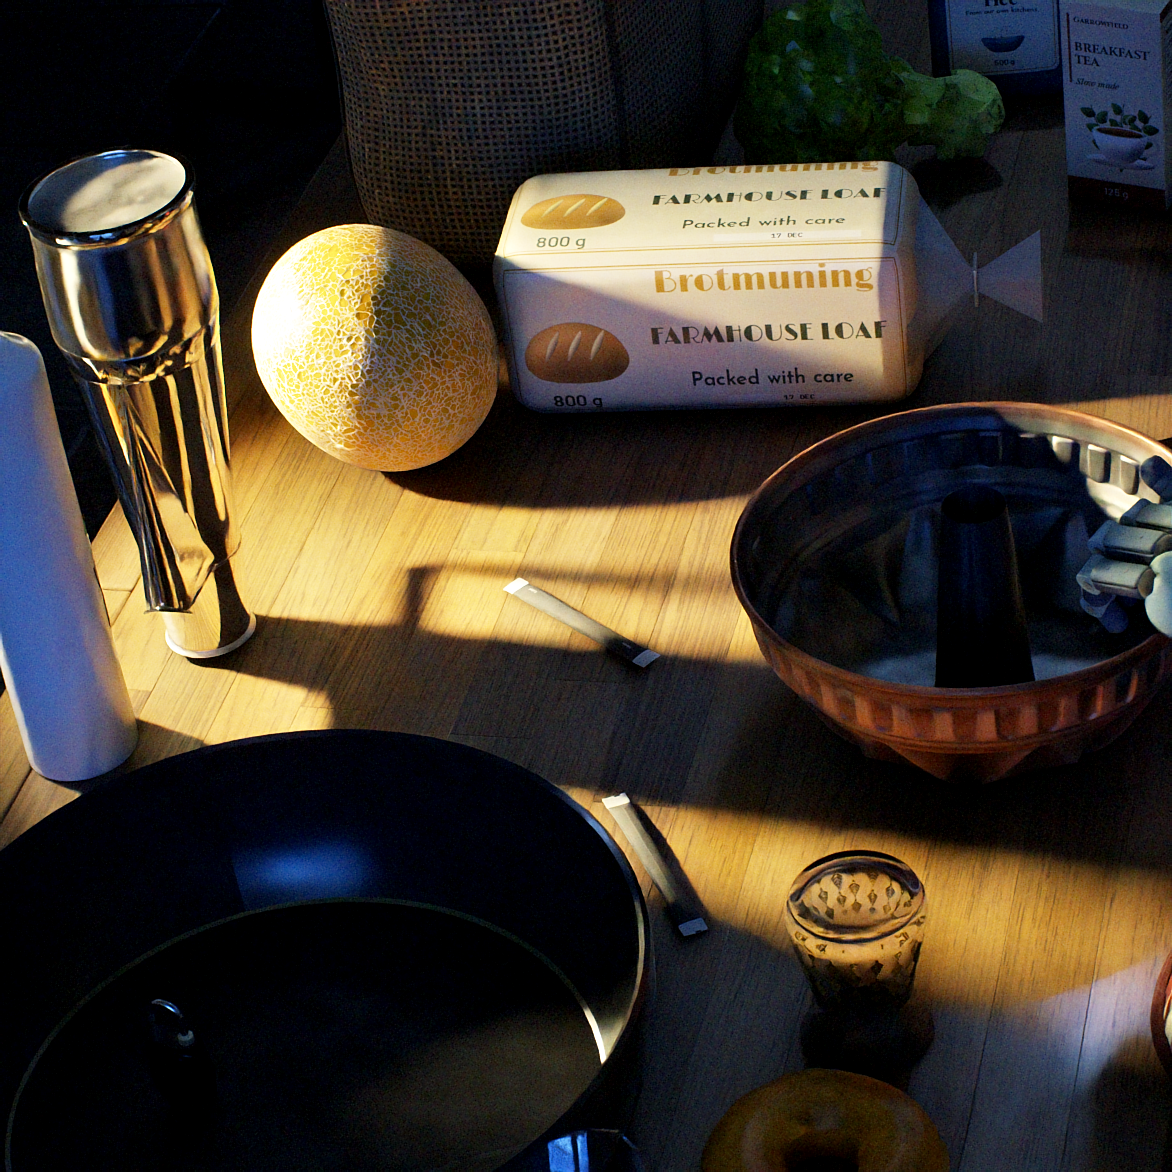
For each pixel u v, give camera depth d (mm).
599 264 1722
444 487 1752
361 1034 1394
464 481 1755
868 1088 1287
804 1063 1354
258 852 1468
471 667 1615
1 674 3202
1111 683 1408
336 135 3893
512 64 1810
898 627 1588
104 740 1569
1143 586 1296
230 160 4065
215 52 4339
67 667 1535
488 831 1436
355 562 1704
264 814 1463
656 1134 1330
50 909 1426
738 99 1933
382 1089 1364
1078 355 1783
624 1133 1288
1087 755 1497
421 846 1457
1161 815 1455
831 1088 1290
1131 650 1398
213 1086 1357
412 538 1716
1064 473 1579
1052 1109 1312
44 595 1508
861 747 1476
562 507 1722
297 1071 1379
